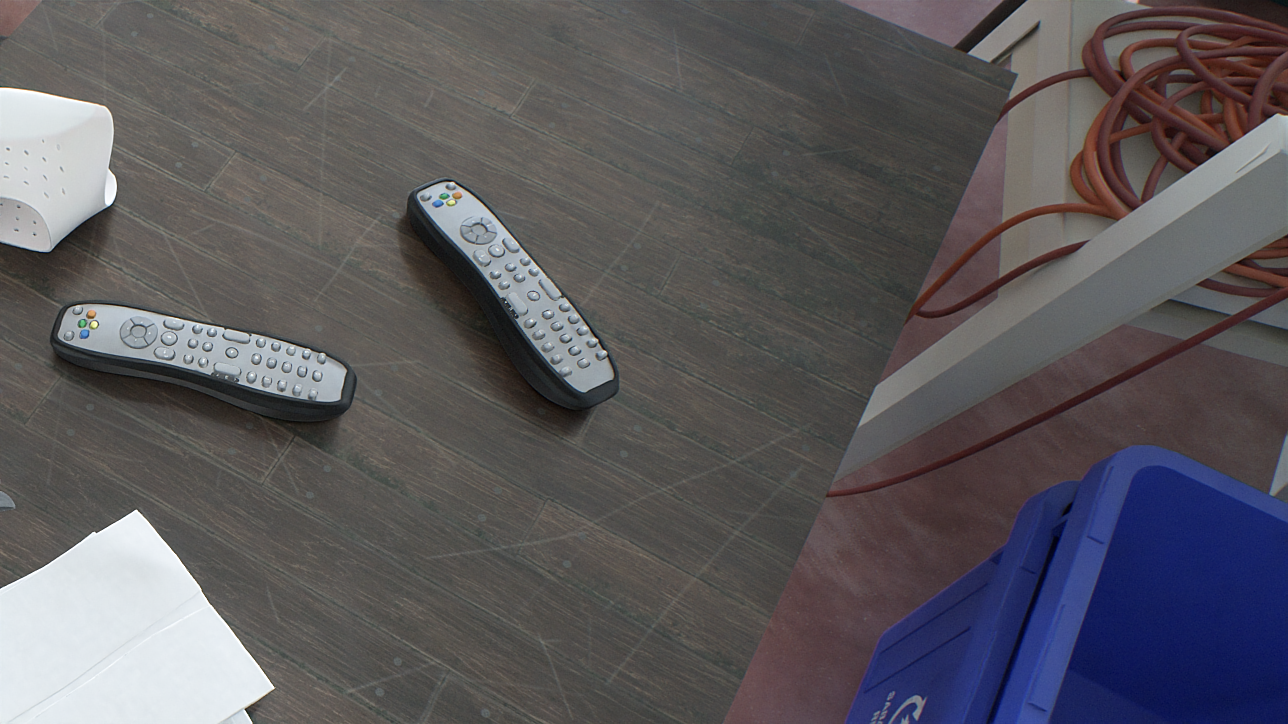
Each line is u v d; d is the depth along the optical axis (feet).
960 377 4.304
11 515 2.600
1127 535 4.056
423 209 2.820
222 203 2.942
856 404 2.696
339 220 2.917
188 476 2.635
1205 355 5.551
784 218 2.909
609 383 2.603
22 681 2.364
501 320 2.698
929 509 5.241
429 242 2.839
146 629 2.410
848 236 2.886
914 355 5.564
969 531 5.197
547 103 3.064
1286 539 3.753
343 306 2.815
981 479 5.299
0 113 2.757
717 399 2.704
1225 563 3.931
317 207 2.934
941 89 3.072
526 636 2.477
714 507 2.594
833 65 3.108
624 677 2.440
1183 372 5.514
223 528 2.583
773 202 2.929
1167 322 4.033
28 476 2.639
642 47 3.139
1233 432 5.385
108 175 2.948
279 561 2.551
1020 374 4.170
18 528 2.587
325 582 2.530
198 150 3.010
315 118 3.050
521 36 3.159
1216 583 4.003
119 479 2.634
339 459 2.649
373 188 2.957
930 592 5.083
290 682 2.441
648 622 2.488
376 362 2.751
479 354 2.758
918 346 5.583
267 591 2.523
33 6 6.516
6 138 2.733
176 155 3.004
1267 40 4.178
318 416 2.618
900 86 3.077
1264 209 3.350
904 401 4.520
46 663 2.380
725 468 2.633
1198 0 6.463
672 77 3.096
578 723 2.401
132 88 3.096
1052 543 4.031
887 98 3.061
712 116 3.042
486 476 2.629
